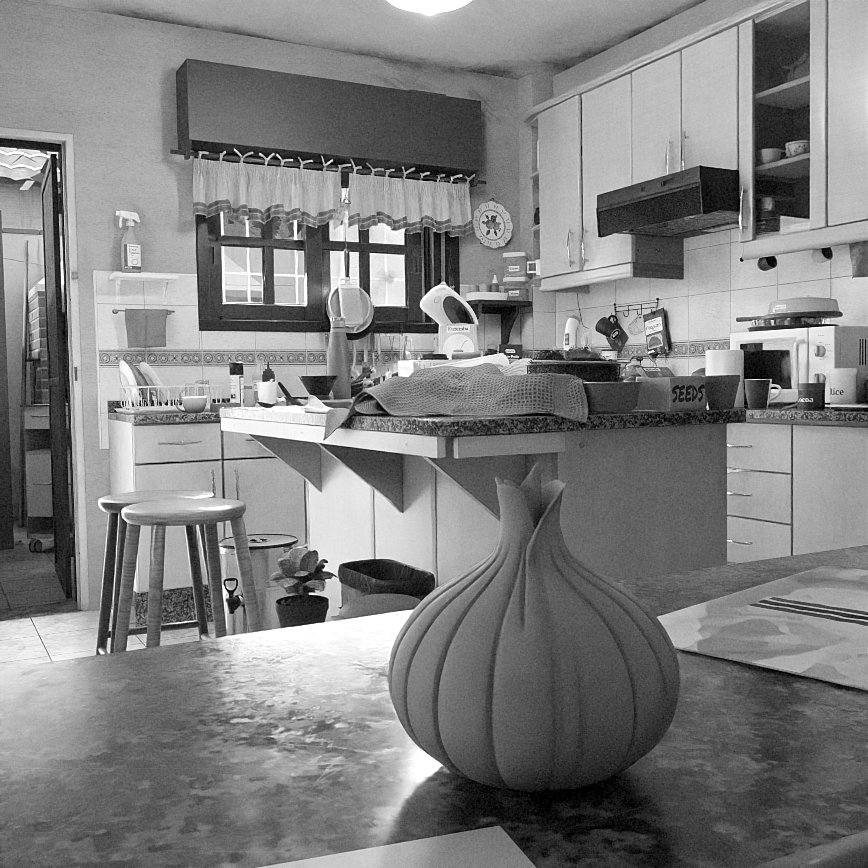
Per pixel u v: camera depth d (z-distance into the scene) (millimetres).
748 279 3923
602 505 1916
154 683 348
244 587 2305
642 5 4125
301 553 2187
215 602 2510
